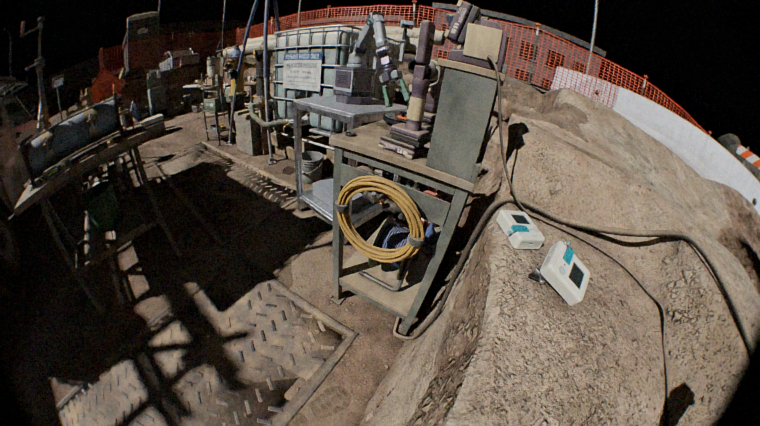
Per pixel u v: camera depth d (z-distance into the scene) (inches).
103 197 28.40
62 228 19.79
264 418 23.72
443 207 24.32
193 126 142.19
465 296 15.81
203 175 81.69
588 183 18.12
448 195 88.63
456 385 7.47
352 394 30.17
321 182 66.24
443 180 22.64
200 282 42.45
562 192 18.93
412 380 22.72
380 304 39.07
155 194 66.68
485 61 17.16
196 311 36.50
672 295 6.41
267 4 68.97
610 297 9.77
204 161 92.47
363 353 36.94
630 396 3.80
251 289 44.47
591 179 18.08
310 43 68.43
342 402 28.75
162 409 17.71
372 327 41.73
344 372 33.43
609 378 5.29
